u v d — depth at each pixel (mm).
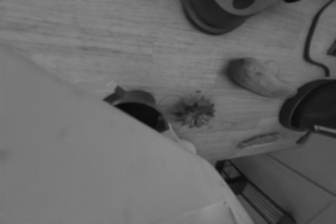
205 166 86
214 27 136
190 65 163
